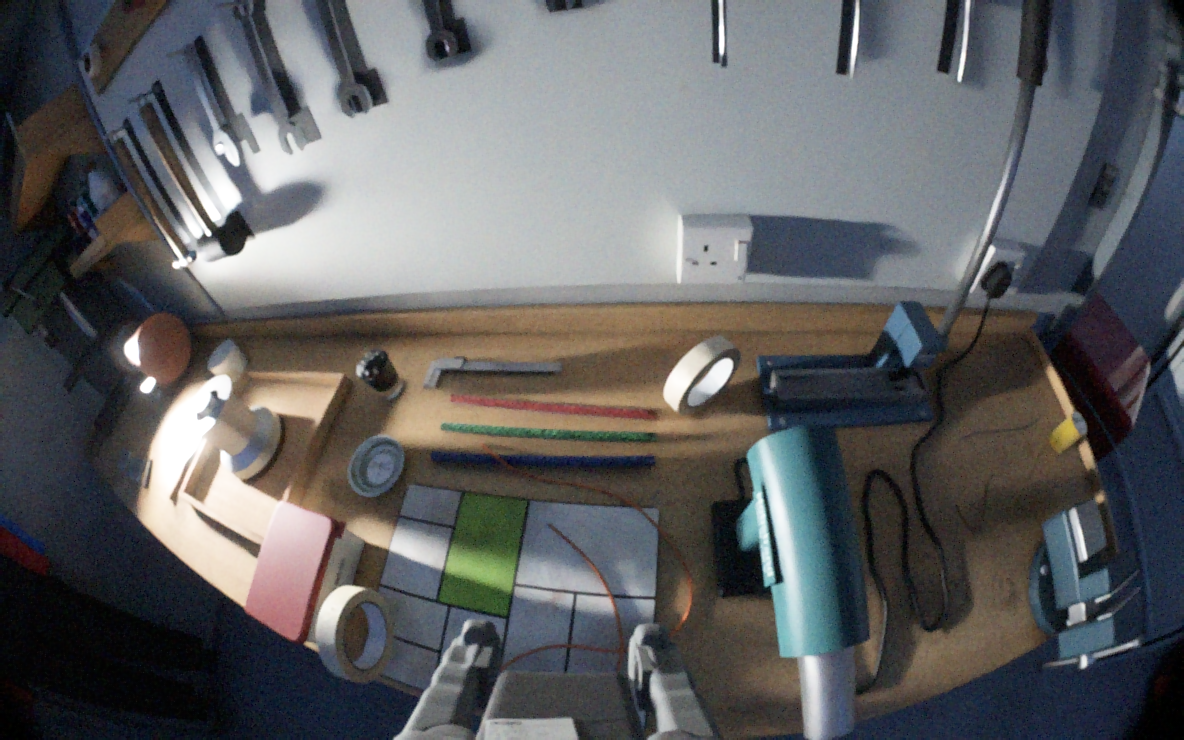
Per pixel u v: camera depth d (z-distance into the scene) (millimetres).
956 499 342
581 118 367
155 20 200
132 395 728
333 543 366
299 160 415
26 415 373
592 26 292
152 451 568
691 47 296
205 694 702
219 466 523
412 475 495
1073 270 347
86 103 240
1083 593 131
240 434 476
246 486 492
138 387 748
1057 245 333
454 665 121
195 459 509
